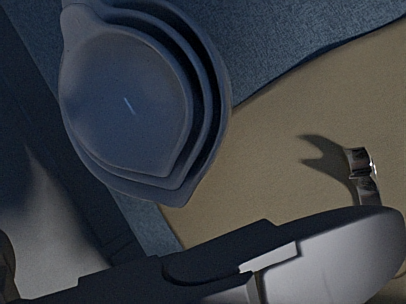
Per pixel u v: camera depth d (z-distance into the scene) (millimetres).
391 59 231
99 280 102
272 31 257
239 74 272
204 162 230
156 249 339
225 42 271
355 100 244
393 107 237
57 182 466
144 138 261
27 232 414
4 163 427
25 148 452
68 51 234
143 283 97
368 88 240
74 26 228
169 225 326
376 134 244
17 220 412
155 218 331
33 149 458
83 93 254
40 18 332
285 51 256
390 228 112
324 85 250
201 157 253
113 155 255
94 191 493
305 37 249
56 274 417
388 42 230
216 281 92
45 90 505
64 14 227
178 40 213
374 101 240
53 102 506
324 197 267
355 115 246
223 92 213
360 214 109
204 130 223
